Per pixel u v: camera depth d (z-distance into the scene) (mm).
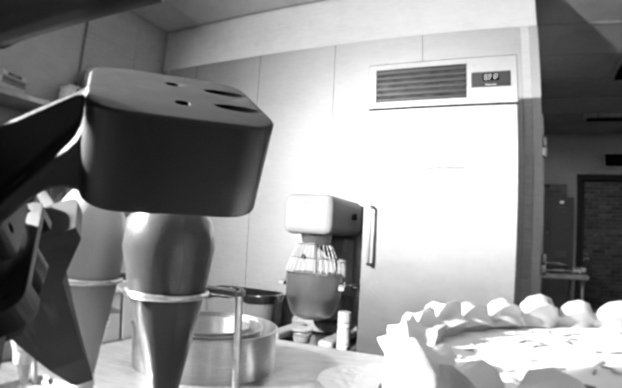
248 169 113
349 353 903
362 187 2790
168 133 100
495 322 207
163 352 388
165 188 106
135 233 382
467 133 1916
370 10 2880
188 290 390
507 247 1802
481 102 1903
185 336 398
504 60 1872
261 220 3080
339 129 2894
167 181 106
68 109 109
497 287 1803
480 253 1847
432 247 1937
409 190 2005
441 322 175
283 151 3057
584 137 5923
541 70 3922
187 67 3519
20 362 489
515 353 156
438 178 1954
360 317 2047
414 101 2034
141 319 386
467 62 1943
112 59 3160
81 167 103
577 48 3367
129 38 3296
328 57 2977
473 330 199
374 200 2072
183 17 3379
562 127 5753
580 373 130
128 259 387
